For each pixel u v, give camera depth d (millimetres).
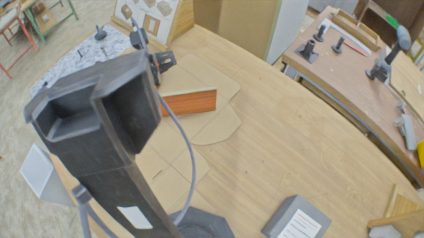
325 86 610
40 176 768
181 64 653
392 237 250
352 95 566
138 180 128
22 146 1304
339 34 748
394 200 368
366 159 469
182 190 453
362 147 490
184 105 516
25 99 1594
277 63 1473
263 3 696
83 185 111
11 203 998
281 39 899
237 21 872
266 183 459
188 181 467
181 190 453
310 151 496
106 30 793
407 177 577
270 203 433
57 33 2207
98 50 721
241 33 914
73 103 102
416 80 572
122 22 777
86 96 103
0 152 1247
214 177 471
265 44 857
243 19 837
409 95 541
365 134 718
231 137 524
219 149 508
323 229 325
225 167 483
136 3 701
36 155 829
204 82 612
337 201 418
